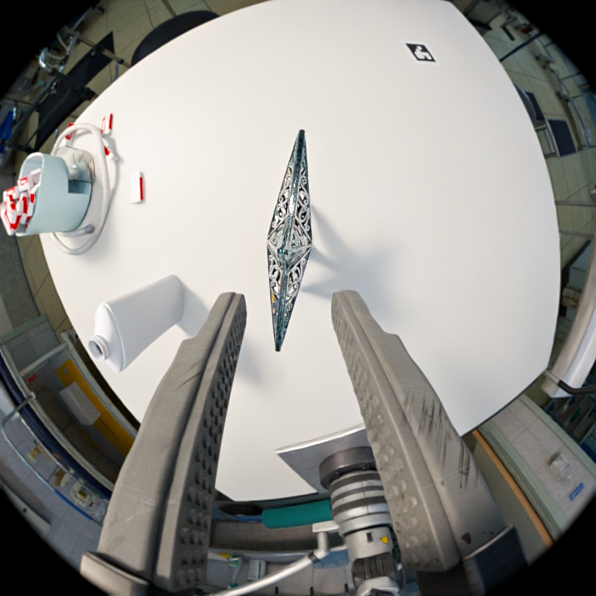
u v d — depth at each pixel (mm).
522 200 282
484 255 316
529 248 310
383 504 283
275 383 375
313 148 271
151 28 511
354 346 66
